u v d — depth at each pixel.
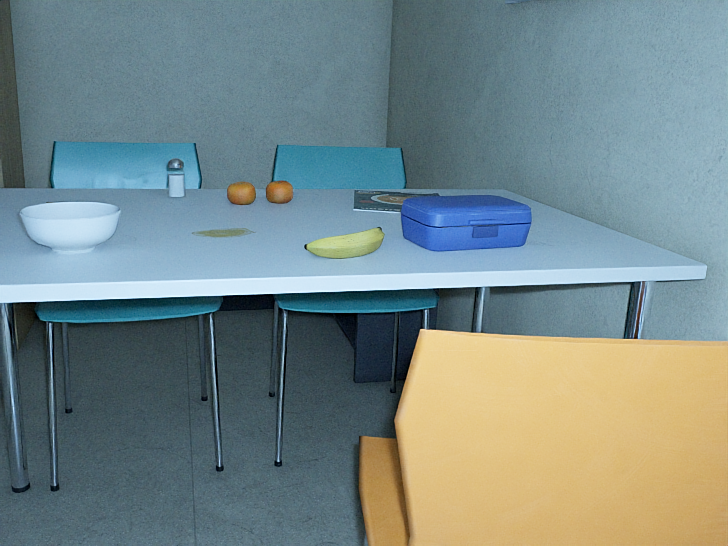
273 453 1.982
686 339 1.295
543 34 1.765
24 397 2.249
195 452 1.970
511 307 1.975
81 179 2.004
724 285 1.201
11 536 1.591
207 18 2.804
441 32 2.434
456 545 0.732
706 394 0.654
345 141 3.066
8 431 1.711
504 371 0.637
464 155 2.268
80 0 2.680
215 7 2.800
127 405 2.225
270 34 2.876
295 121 2.992
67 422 2.104
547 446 0.679
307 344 2.785
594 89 1.557
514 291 1.955
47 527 1.627
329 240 1.133
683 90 1.285
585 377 0.640
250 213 1.475
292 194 1.603
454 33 2.322
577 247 1.294
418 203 1.247
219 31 2.827
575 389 0.647
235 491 1.796
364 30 2.962
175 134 2.890
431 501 0.712
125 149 2.039
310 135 3.023
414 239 1.262
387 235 1.326
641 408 0.660
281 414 1.890
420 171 2.681
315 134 3.027
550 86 1.739
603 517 0.715
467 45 2.222
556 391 0.647
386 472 1.052
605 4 1.509
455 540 0.729
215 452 1.877
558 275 1.139
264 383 2.422
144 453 1.954
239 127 2.943
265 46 2.884
